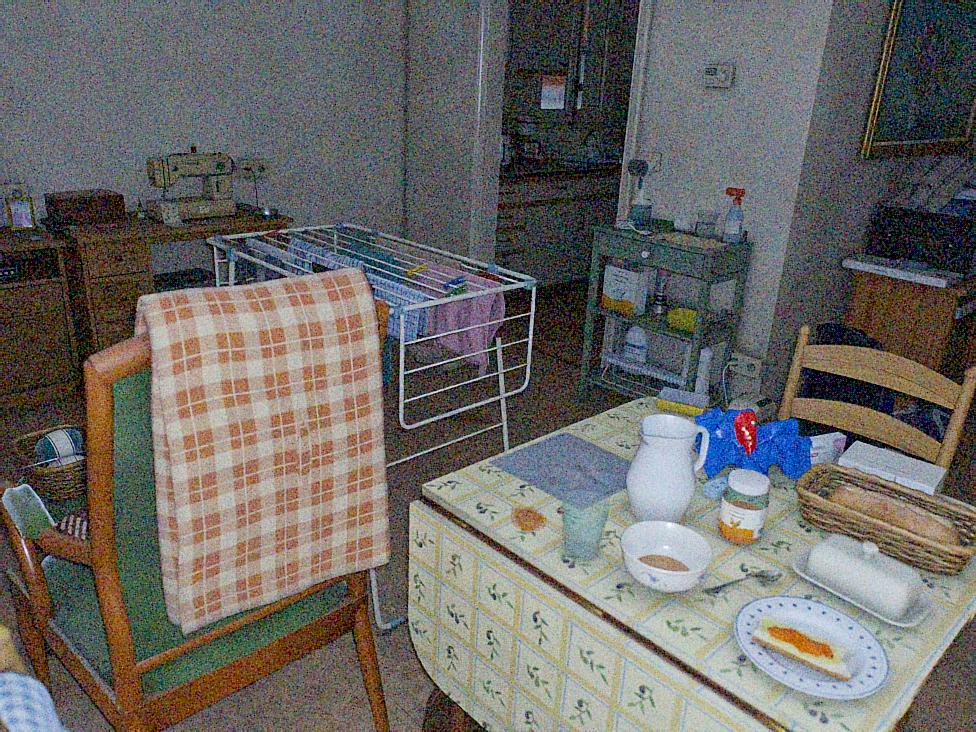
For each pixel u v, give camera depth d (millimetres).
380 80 4551
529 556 1228
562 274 5323
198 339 1126
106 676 1440
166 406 1111
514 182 4737
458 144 4455
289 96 4186
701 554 1165
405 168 4856
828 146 3155
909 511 1302
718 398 3483
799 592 1162
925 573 1226
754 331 3339
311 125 4326
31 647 1770
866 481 1398
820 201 3254
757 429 1569
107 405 1117
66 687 1883
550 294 5397
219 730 1785
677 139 3417
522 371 4045
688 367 3467
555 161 5455
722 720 974
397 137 4750
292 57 4134
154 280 3625
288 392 1237
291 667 1982
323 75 4289
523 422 3451
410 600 1469
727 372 3425
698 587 1162
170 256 3989
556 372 4053
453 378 3904
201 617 1246
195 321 1128
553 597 1166
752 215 3235
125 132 3668
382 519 1428
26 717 686
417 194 4823
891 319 3523
